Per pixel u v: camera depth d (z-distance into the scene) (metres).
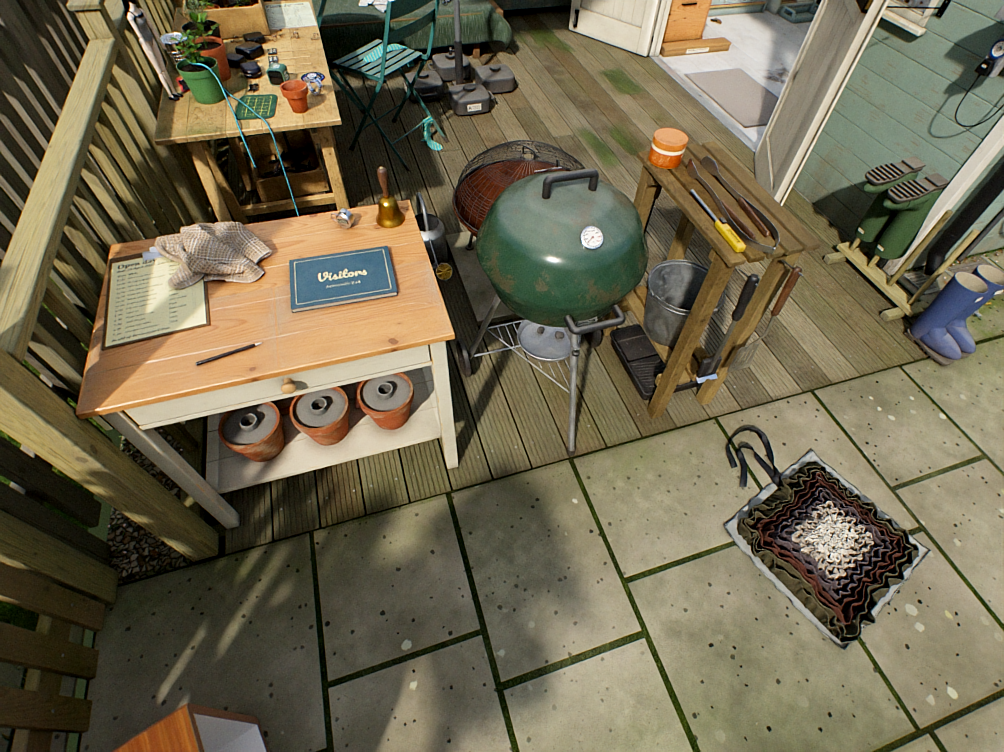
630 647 1.489
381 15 3.460
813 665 1.479
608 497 1.766
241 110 1.825
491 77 3.438
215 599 1.520
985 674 1.484
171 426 1.556
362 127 2.847
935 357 2.188
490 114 3.343
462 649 1.467
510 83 3.479
